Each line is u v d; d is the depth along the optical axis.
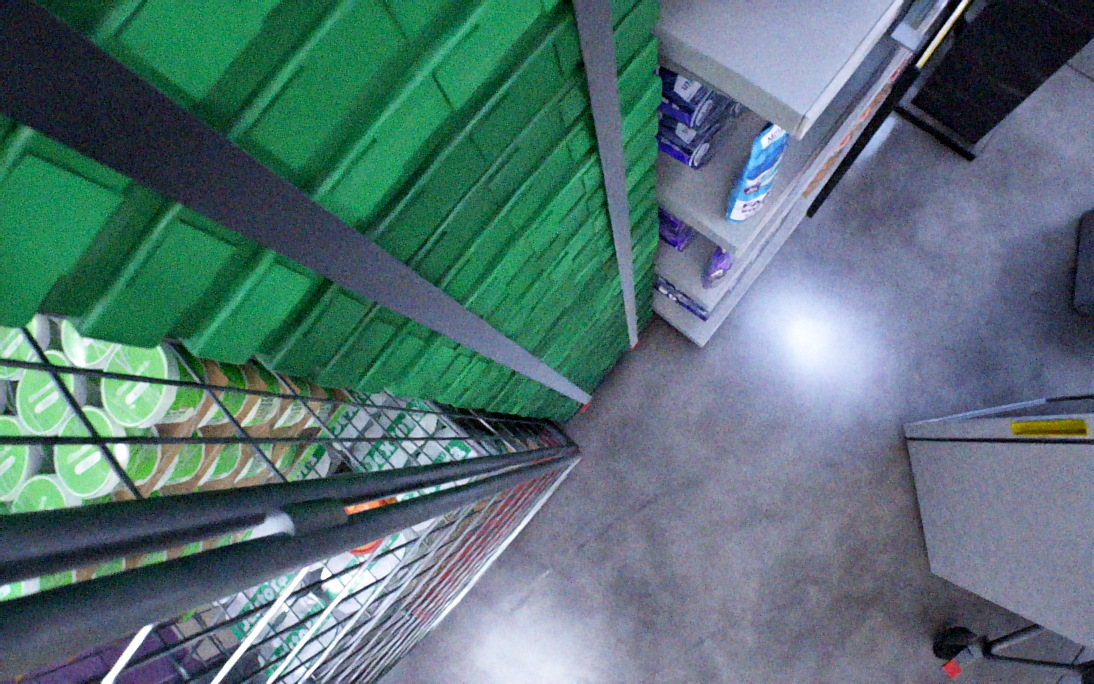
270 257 0.246
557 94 0.362
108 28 0.133
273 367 0.301
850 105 0.773
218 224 0.209
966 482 1.195
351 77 0.215
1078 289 1.442
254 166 0.196
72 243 0.159
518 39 0.294
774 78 0.435
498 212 0.416
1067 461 0.861
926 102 1.560
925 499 1.408
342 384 0.385
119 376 0.250
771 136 0.558
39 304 0.165
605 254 0.709
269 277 0.248
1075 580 0.865
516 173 0.382
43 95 0.125
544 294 0.642
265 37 0.179
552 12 0.300
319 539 0.259
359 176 0.254
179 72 0.153
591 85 0.365
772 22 0.444
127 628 0.150
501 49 0.277
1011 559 1.048
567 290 0.700
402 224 0.308
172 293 0.208
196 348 0.244
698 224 0.796
